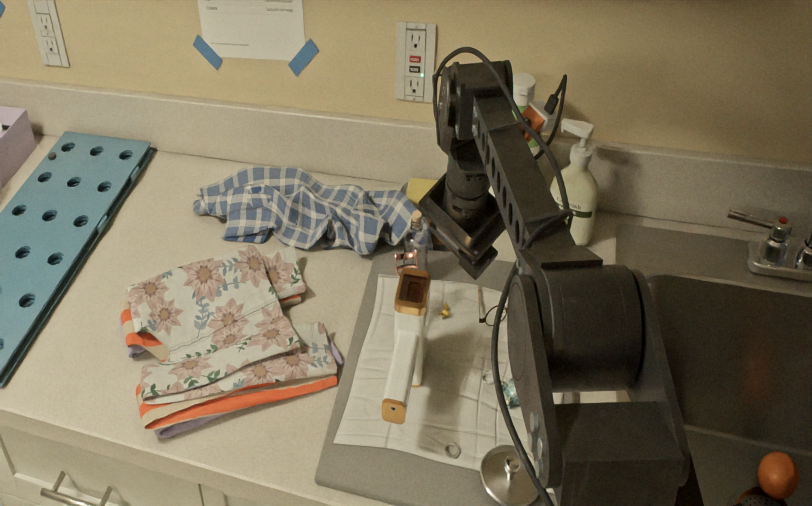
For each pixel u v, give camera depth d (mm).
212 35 1394
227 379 1079
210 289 1214
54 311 1281
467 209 926
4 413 1157
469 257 950
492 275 1191
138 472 1154
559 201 1206
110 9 1448
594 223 1262
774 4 1041
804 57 1062
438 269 1215
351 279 1244
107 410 1122
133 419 1104
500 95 779
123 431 1092
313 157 1436
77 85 1574
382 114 1355
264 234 1340
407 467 978
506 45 1207
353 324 1177
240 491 1035
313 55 1340
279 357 1099
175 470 1066
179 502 1157
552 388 488
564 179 1191
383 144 1365
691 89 1140
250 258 1242
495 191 686
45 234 1382
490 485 938
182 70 1462
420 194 1292
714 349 1199
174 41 1434
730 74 1109
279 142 1446
